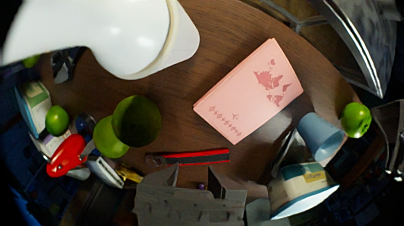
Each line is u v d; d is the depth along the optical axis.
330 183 0.183
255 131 0.205
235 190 0.090
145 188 0.075
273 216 0.201
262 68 0.145
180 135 0.209
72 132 0.220
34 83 0.112
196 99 0.178
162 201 0.065
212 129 0.202
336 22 0.110
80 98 0.172
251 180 0.281
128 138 0.120
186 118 0.193
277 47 0.133
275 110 0.173
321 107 0.184
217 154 0.221
